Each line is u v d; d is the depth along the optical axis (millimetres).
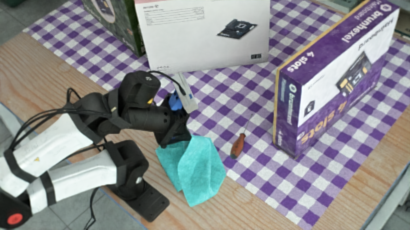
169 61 1337
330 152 1160
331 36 1034
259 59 1364
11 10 2903
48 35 1530
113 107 885
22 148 881
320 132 1173
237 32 1277
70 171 974
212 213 1084
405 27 1574
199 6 1200
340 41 1021
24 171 860
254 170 1145
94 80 1386
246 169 1149
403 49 1367
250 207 1086
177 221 1078
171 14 1211
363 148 1160
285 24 1477
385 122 1205
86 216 1951
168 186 1139
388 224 1825
